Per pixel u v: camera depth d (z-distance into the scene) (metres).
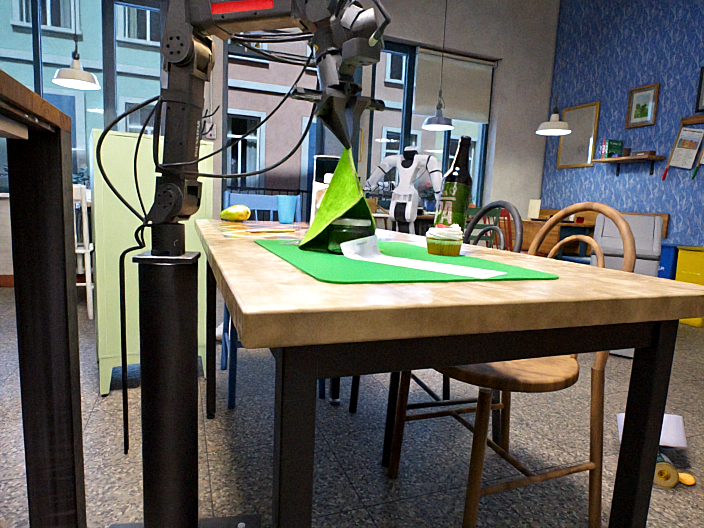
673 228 4.038
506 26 5.031
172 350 0.840
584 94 4.929
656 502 1.317
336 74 0.705
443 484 1.360
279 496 0.420
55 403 0.921
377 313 0.382
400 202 3.879
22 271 0.866
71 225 0.937
